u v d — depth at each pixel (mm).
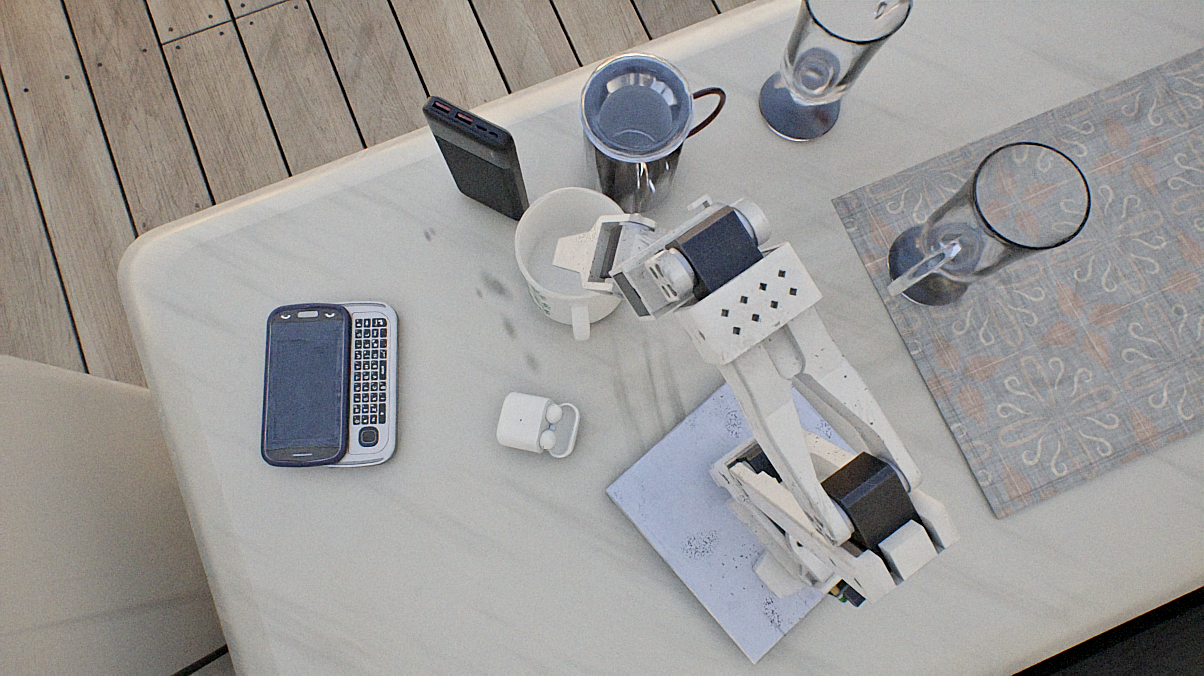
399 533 573
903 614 564
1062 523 579
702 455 574
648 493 568
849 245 622
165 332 605
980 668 563
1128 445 586
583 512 577
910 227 625
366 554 570
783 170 635
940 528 322
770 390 313
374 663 555
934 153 639
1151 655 1331
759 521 519
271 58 1359
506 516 576
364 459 572
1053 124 644
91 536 660
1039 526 577
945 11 666
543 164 635
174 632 719
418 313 608
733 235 305
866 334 607
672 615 562
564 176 632
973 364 600
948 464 586
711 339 302
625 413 592
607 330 606
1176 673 1242
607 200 536
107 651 624
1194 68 656
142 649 666
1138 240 622
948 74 653
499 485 581
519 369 599
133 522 725
